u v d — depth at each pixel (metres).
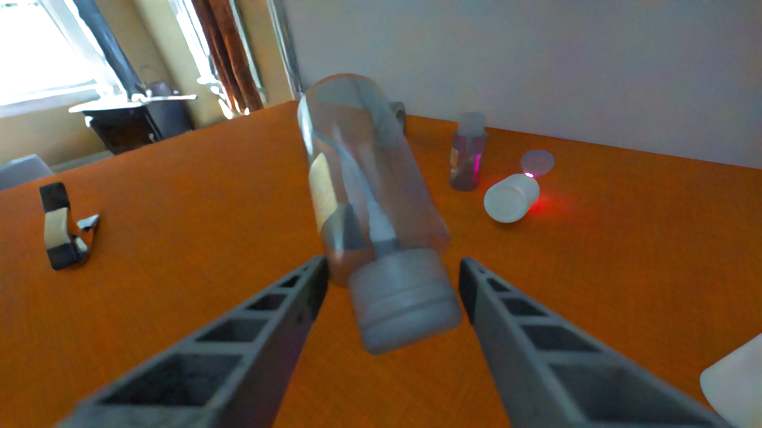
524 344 0.063
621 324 0.291
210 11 1.740
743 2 0.430
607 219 0.426
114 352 0.307
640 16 0.500
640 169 0.536
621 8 0.509
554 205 0.464
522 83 0.669
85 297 0.375
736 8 0.436
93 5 2.106
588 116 0.623
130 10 2.672
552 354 0.061
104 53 2.236
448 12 0.687
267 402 0.065
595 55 0.563
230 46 1.759
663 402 0.051
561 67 0.607
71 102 2.556
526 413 0.060
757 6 0.424
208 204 0.547
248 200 0.549
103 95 2.372
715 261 0.348
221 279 0.383
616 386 0.059
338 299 0.342
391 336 0.093
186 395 0.065
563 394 0.050
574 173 0.542
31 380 0.289
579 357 0.060
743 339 0.271
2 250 0.474
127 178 0.672
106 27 2.193
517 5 0.598
